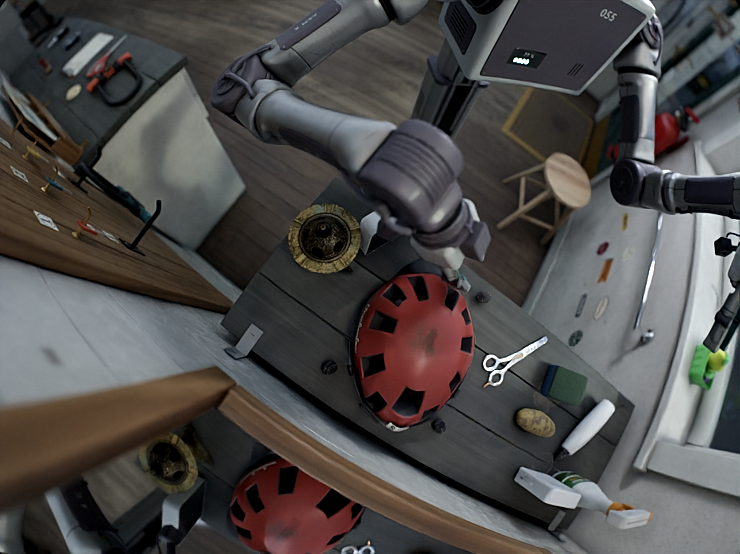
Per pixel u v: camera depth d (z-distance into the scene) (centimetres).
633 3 23.2
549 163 123.9
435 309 42.7
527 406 52.6
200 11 179.6
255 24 178.9
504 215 165.8
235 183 141.3
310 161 159.7
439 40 191.0
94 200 50.2
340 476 25.6
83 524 5.6
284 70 35.5
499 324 55.0
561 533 49.8
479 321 54.7
